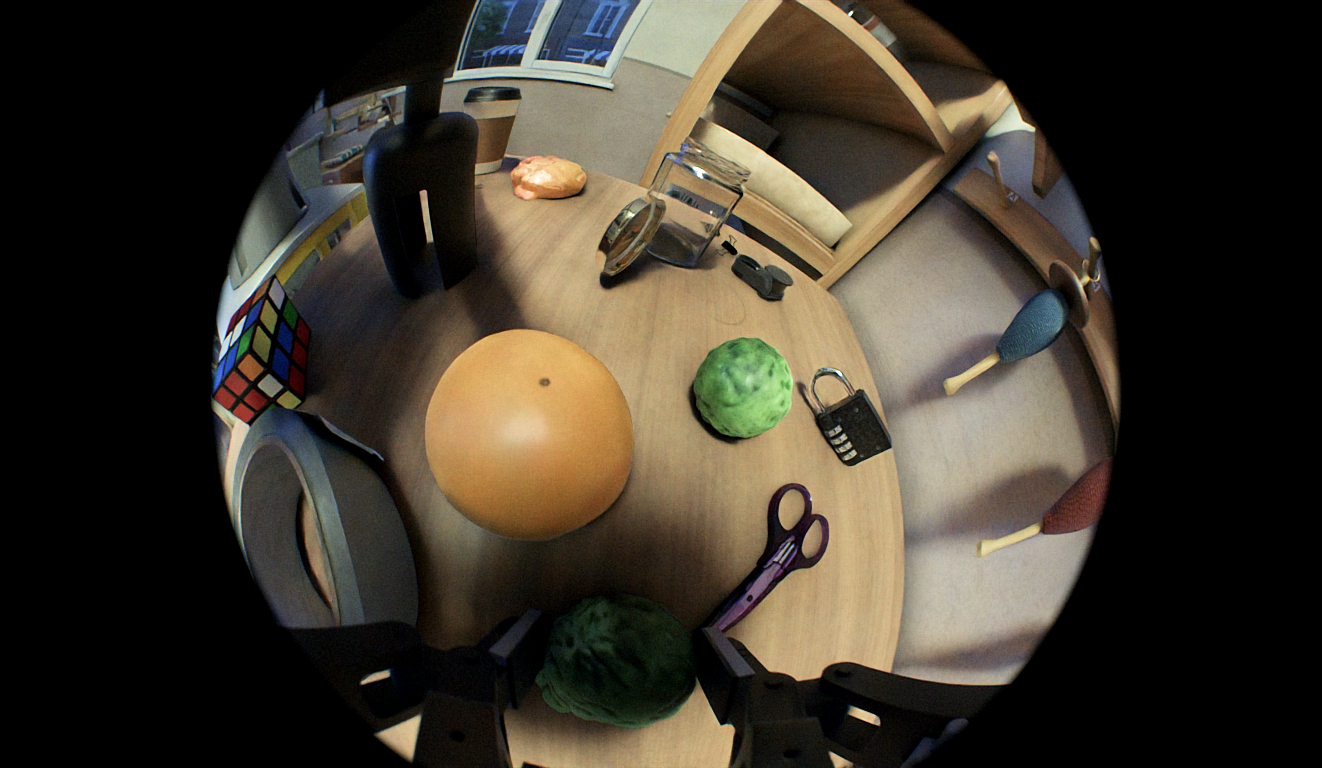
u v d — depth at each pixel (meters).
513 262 0.145
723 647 0.052
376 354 0.081
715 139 0.275
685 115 0.221
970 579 0.090
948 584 0.115
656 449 0.131
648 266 0.198
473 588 0.065
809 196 0.330
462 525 0.076
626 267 0.187
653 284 0.190
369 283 0.087
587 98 0.774
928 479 0.209
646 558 0.103
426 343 0.099
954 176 0.144
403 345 0.091
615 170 1.206
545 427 0.052
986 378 0.152
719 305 0.213
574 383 0.061
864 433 0.168
